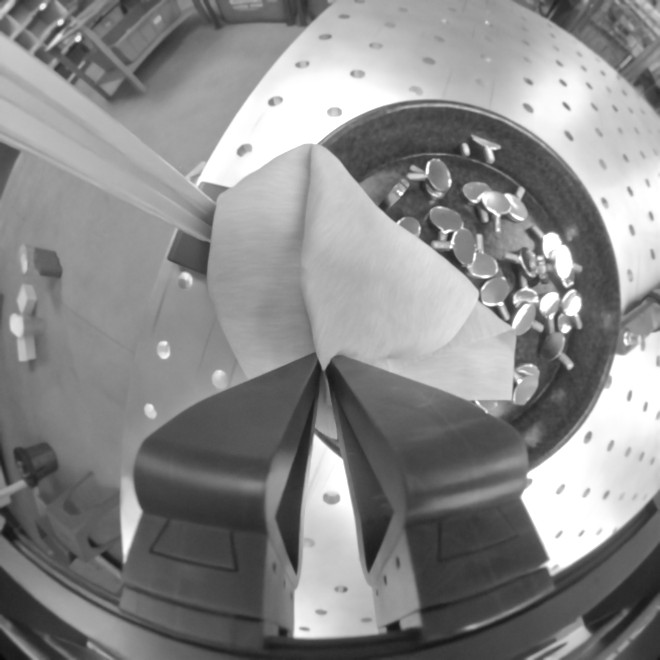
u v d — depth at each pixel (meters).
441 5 0.162
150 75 1.051
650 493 0.159
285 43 1.000
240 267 0.137
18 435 1.194
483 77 0.166
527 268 0.157
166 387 0.187
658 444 0.159
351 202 0.126
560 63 0.156
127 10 0.895
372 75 0.173
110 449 1.104
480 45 0.164
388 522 0.058
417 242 0.157
